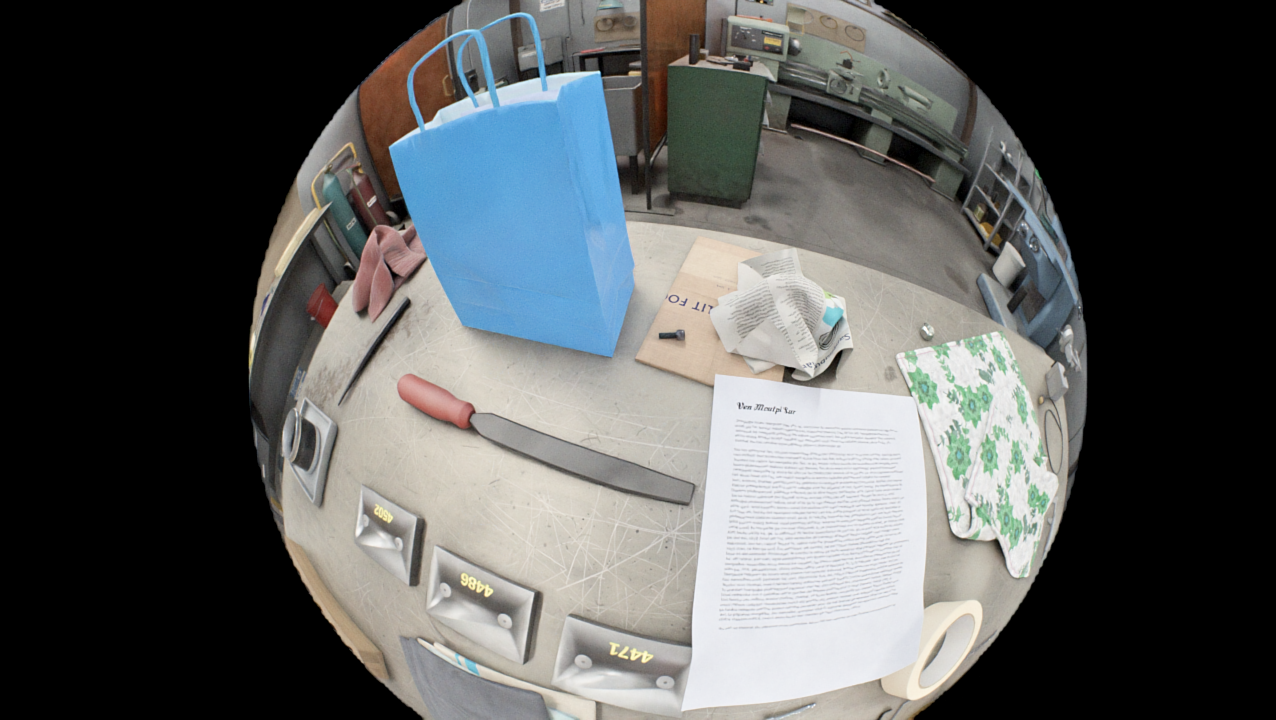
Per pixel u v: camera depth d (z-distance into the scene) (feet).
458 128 0.419
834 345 0.894
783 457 0.830
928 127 6.220
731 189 5.706
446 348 1.000
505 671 0.520
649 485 0.779
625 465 0.799
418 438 0.838
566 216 0.565
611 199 0.751
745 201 5.873
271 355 2.638
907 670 0.377
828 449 0.835
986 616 0.434
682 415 0.893
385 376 0.945
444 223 0.652
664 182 6.621
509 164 0.490
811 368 0.840
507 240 0.663
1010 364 0.967
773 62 6.527
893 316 1.075
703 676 0.533
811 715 0.441
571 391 0.925
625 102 4.438
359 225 4.750
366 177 4.219
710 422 0.883
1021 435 0.786
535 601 0.627
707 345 0.981
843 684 0.484
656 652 0.563
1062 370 0.760
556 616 0.628
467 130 0.427
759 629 0.613
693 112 4.420
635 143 5.220
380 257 1.097
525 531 0.733
